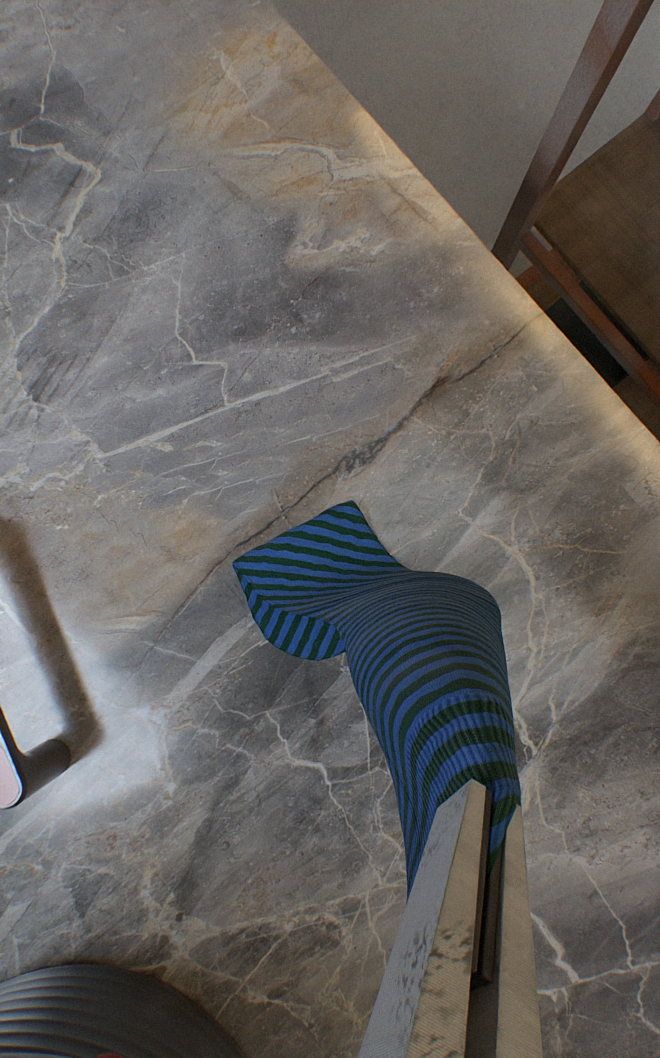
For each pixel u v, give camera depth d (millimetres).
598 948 406
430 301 439
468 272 440
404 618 244
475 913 97
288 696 422
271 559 412
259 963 410
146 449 435
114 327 442
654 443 429
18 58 458
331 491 431
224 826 416
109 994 370
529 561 425
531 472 429
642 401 1170
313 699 421
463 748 137
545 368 434
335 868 413
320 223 445
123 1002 366
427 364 436
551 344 435
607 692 418
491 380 434
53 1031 328
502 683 177
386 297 440
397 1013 88
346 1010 407
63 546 432
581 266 830
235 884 414
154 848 416
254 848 415
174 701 423
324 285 441
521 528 427
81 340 442
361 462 432
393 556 427
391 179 446
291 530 417
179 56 456
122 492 434
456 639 200
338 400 435
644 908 408
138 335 441
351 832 414
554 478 429
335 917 411
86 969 395
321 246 443
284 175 448
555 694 418
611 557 424
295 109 451
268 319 440
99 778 420
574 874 410
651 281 827
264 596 397
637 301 826
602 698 418
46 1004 353
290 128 450
